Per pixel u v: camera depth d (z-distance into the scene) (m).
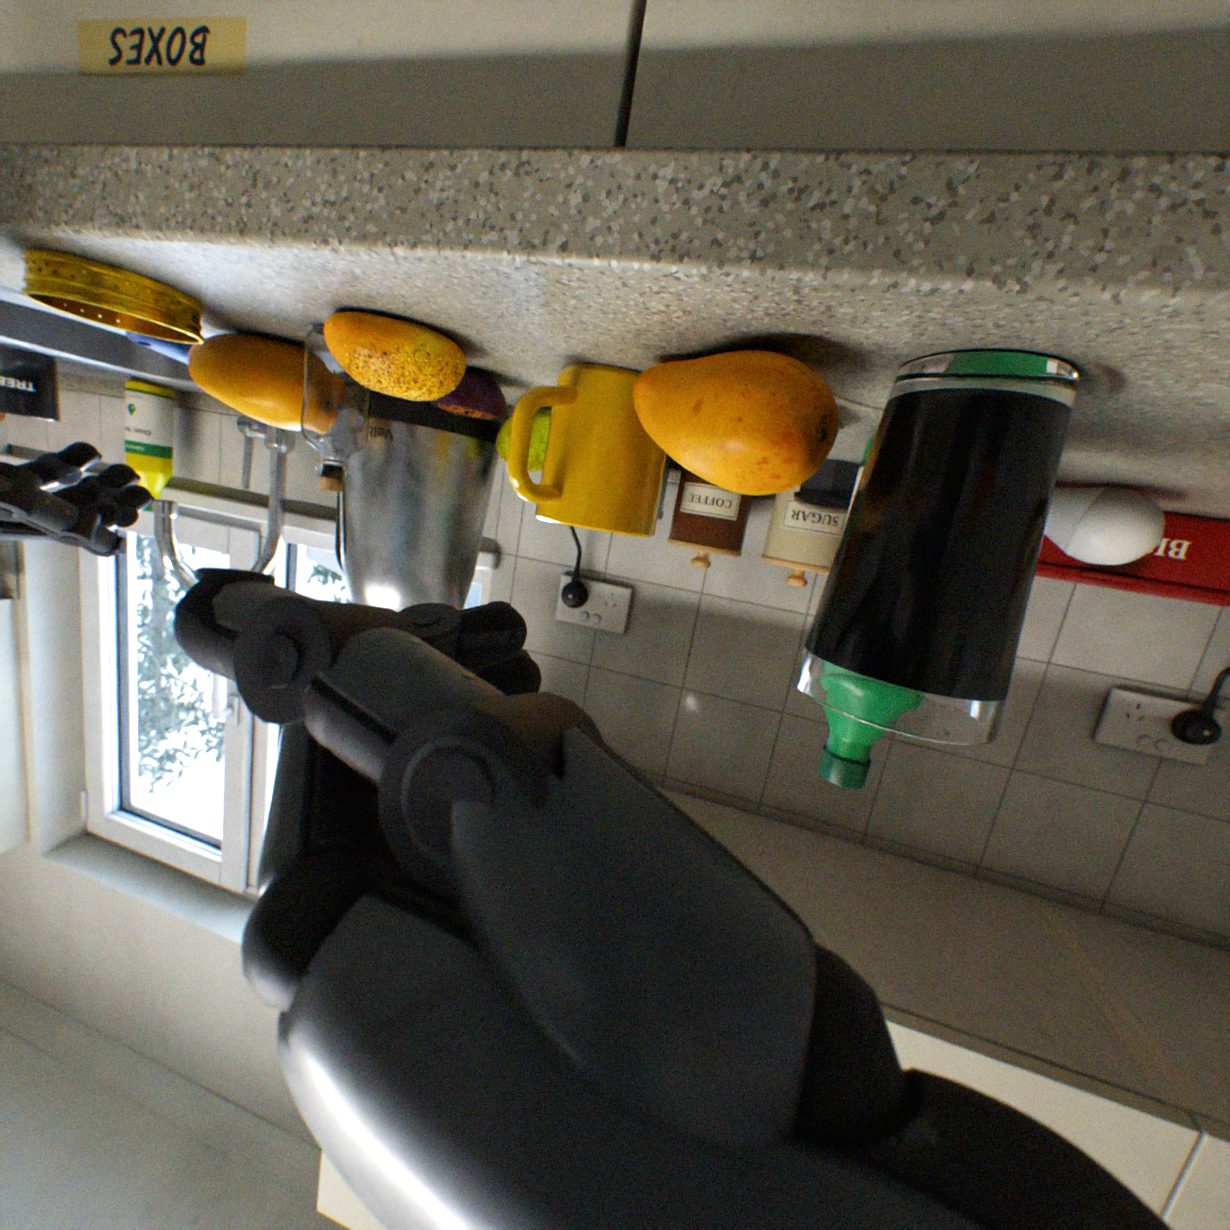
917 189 0.157
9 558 1.169
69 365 0.916
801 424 0.211
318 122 0.226
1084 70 0.160
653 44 0.189
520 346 0.302
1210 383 0.195
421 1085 0.050
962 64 0.167
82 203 0.238
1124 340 0.173
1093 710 0.676
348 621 0.077
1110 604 0.655
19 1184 1.103
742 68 0.183
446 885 0.062
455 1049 0.051
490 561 0.846
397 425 0.467
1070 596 0.664
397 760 0.065
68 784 1.339
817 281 0.170
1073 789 0.695
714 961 0.051
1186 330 0.160
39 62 0.259
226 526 1.101
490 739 0.061
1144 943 0.666
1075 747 0.688
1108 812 0.689
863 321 0.192
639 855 0.057
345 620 0.077
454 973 0.055
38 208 0.245
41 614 1.216
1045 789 0.704
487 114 0.207
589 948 0.051
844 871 0.709
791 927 0.058
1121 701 0.659
